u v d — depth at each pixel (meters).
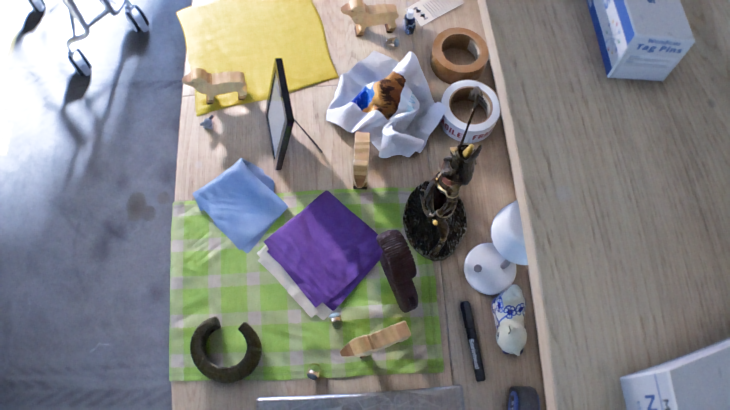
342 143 1.034
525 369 0.889
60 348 1.717
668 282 0.365
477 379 0.872
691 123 0.414
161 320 1.768
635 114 0.415
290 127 0.872
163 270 1.830
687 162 0.401
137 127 2.027
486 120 1.002
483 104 1.051
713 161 0.402
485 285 0.925
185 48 2.159
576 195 0.389
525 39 0.438
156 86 2.093
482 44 1.065
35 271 1.812
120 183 1.943
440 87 1.082
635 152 0.402
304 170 1.013
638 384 0.315
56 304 1.772
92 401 1.657
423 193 0.987
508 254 0.732
